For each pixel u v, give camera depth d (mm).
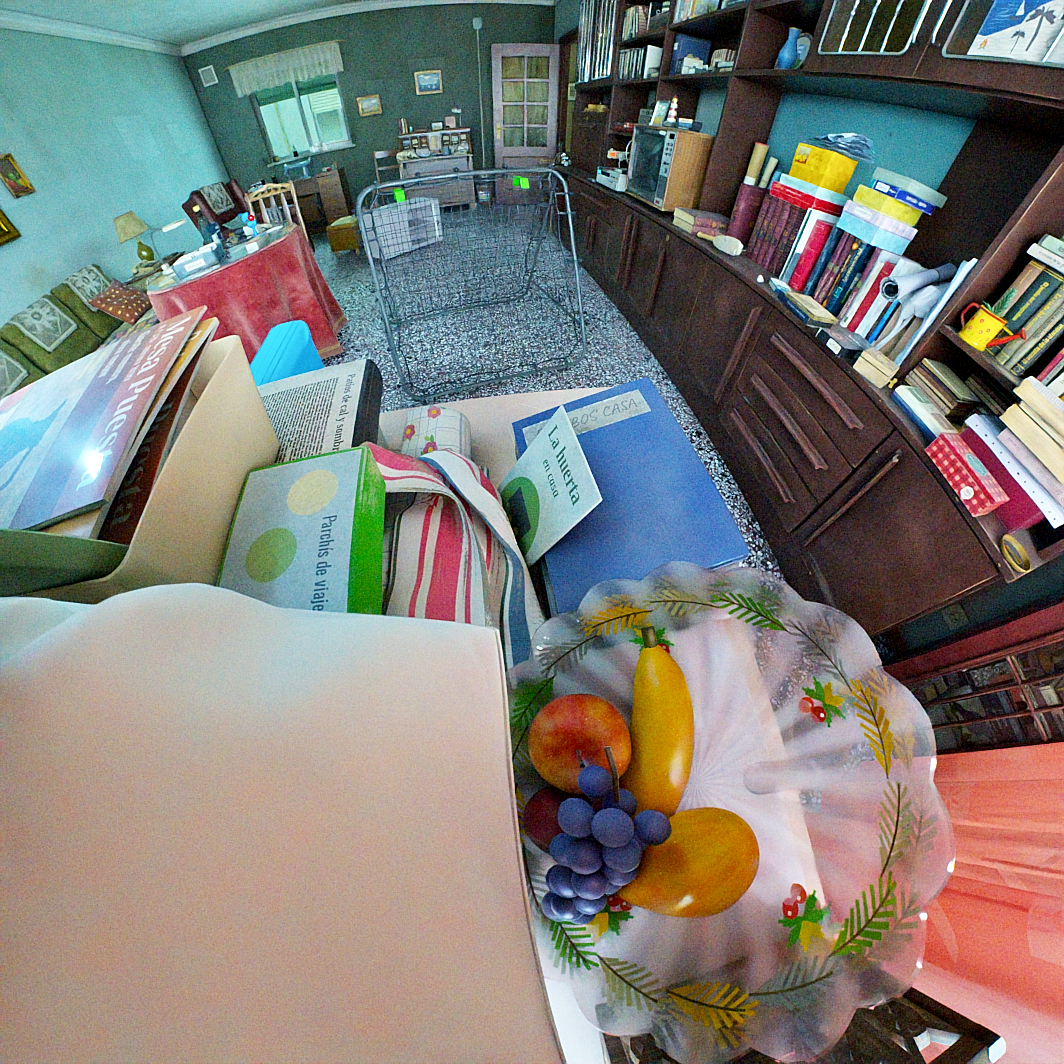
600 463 318
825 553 974
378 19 2077
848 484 851
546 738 185
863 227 662
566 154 2795
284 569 197
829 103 708
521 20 2294
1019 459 420
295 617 79
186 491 173
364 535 218
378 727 64
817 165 717
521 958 59
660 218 1421
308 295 1599
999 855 252
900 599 714
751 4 590
